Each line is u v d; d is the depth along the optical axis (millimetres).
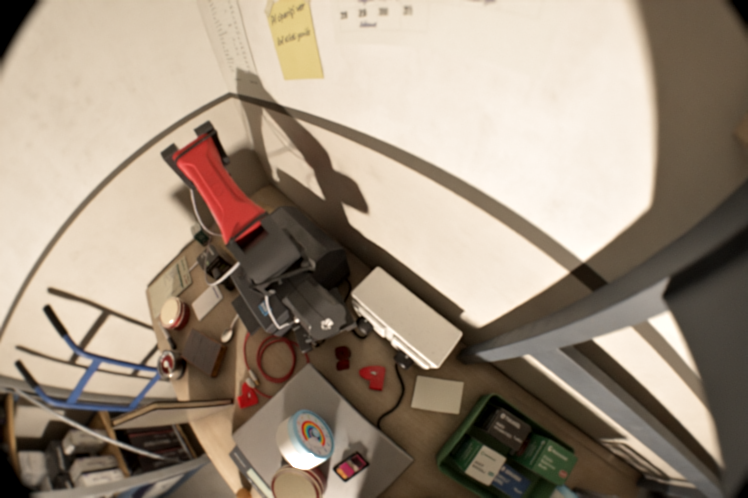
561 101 91
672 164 56
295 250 254
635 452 191
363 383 433
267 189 770
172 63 284
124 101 240
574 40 60
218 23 240
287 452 237
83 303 320
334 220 550
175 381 390
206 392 390
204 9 225
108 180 301
